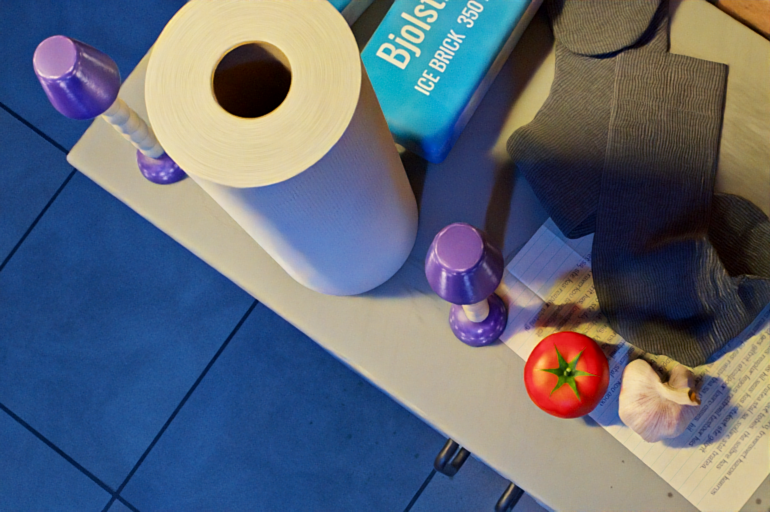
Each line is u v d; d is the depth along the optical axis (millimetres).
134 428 1528
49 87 547
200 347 1543
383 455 1517
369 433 1521
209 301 1553
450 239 523
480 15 682
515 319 686
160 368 1540
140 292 1557
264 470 1516
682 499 669
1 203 1580
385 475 1512
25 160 1590
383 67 678
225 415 1528
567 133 696
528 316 687
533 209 698
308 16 474
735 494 668
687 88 702
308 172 468
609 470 672
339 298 691
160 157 687
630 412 643
